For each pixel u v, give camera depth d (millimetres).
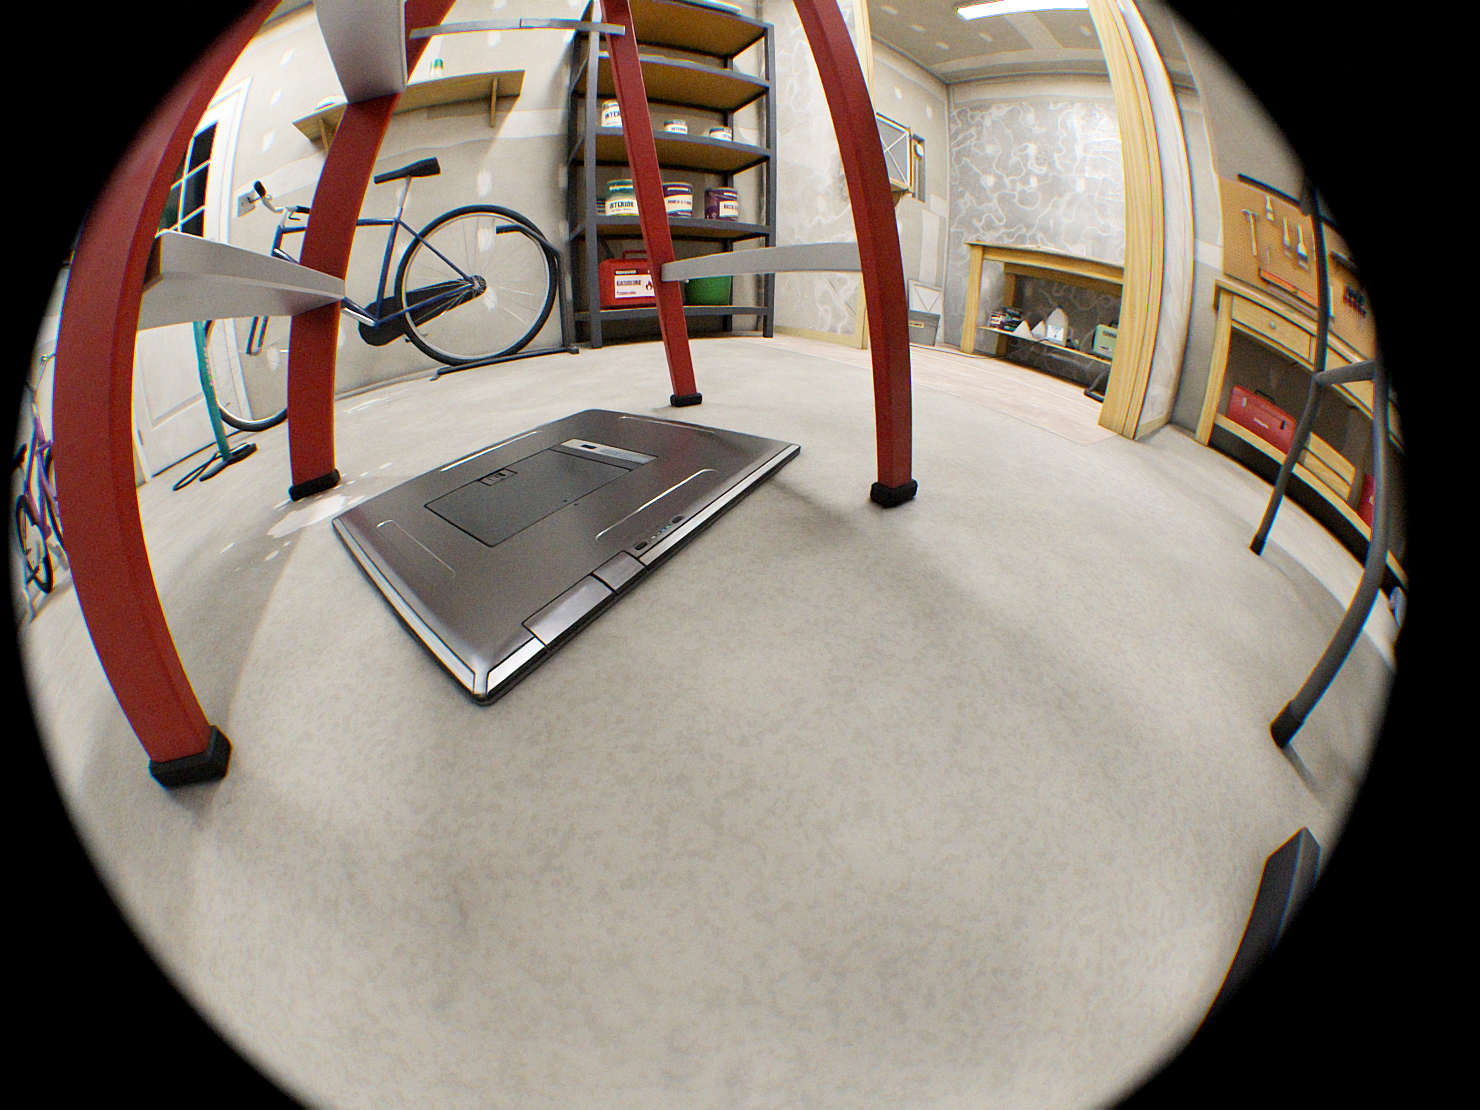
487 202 1411
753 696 213
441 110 1017
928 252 2668
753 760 180
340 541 342
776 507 396
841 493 424
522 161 1370
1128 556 315
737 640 249
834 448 543
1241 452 1098
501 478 426
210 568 281
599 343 1628
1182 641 202
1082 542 340
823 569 311
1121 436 830
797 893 124
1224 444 1216
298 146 697
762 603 279
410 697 197
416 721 184
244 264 118
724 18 980
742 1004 85
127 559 59
